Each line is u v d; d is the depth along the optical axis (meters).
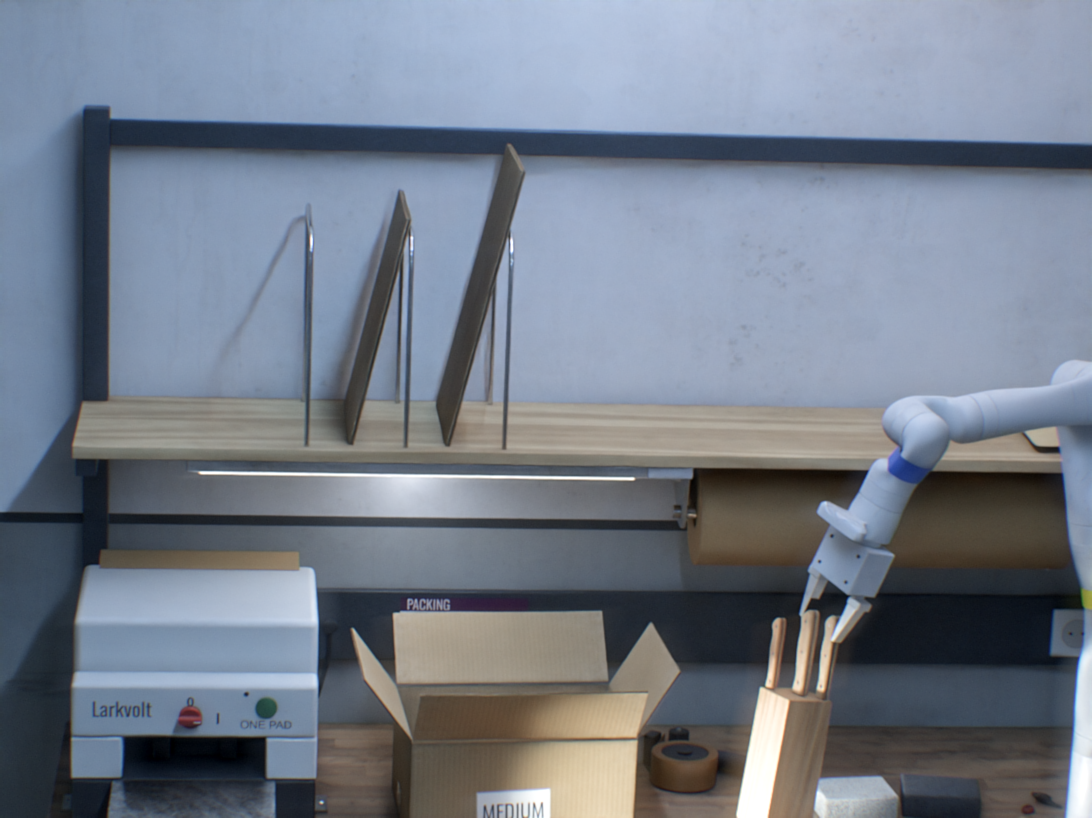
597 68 4.646
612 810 4.384
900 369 4.817
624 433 4.586
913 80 4.698
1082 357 4.841
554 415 4.681
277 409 4.647
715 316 4.766
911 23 4.674
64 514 4.750
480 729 4.303
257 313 4.695
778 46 4.664
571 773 4.360
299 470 4.427
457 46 4.617
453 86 4.632
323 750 4.746
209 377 4.715
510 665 4.586
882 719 4.970
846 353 4.802
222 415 4.596
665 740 4.854
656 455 4.468
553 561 4.846
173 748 4.420
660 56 4.650
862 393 4.822
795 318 4.779
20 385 4.690
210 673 4.341
